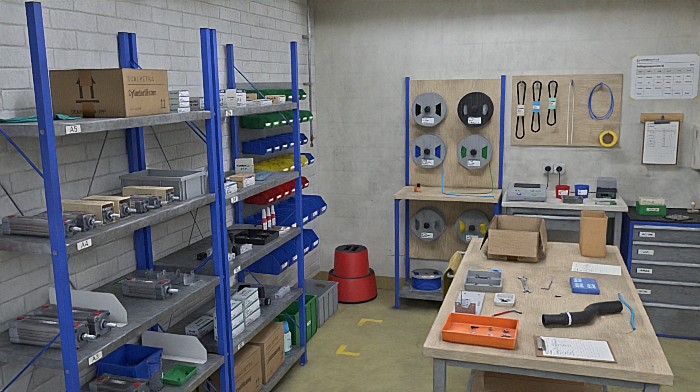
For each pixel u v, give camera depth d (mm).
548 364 1911
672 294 4059
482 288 2537
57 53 2370
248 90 3751
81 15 2485
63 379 2465
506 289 2567
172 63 3105
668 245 3992
